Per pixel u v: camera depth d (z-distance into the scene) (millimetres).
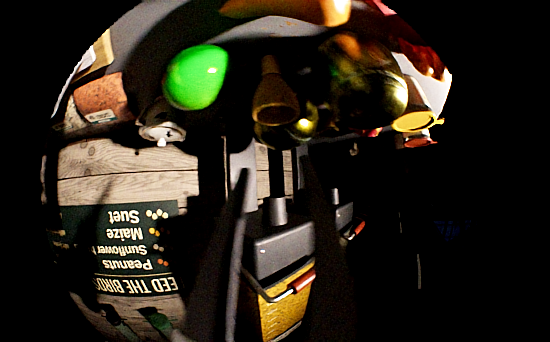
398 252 2128
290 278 223
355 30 52
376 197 2700
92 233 165
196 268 393
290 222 251
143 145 304
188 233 389
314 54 92
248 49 122
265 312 187
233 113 319
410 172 500
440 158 1161
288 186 655
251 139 369
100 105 80
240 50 122
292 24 73
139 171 301
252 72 175
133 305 200
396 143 353
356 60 60
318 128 435
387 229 3632
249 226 240
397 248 2201
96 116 92
